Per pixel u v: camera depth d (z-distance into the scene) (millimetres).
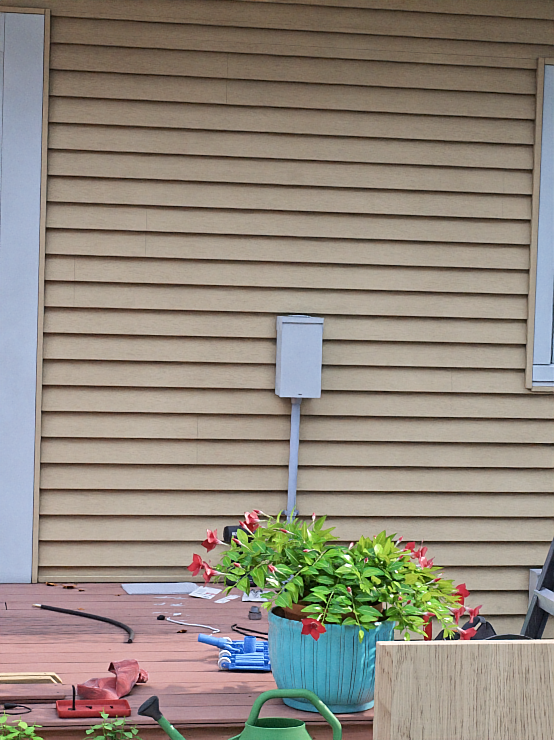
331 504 7008
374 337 6994
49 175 6728
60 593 6590
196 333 6857
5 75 6647
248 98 6843
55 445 6789
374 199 6966
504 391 7110
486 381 7100
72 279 6750
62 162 6725
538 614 4371
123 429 6828
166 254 6817
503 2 7018
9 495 6746
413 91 6977
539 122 7055
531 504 7168
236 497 6937
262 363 6929
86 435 6799
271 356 6922
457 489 7097
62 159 6727
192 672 5347
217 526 6927
